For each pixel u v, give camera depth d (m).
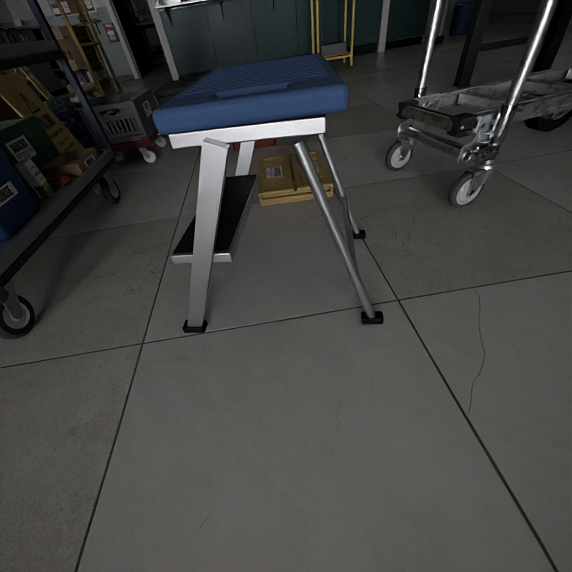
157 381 0.634
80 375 0.670
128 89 4.716
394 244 0.884
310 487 0.458
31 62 0.895
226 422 0.550
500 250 0.808
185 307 0.793
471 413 0.509
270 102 0.354
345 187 1.200
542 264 0.750
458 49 3.529
